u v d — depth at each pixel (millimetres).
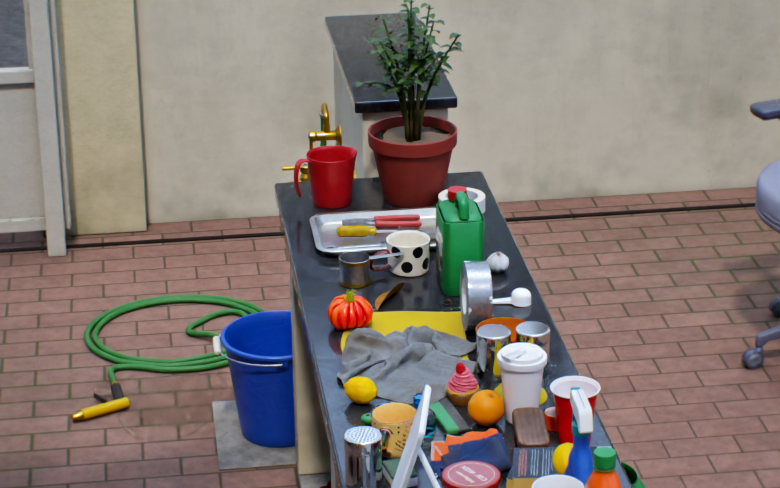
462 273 4546
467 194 4836
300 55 7173
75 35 6973
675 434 5854
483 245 4677
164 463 5744
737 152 7506
